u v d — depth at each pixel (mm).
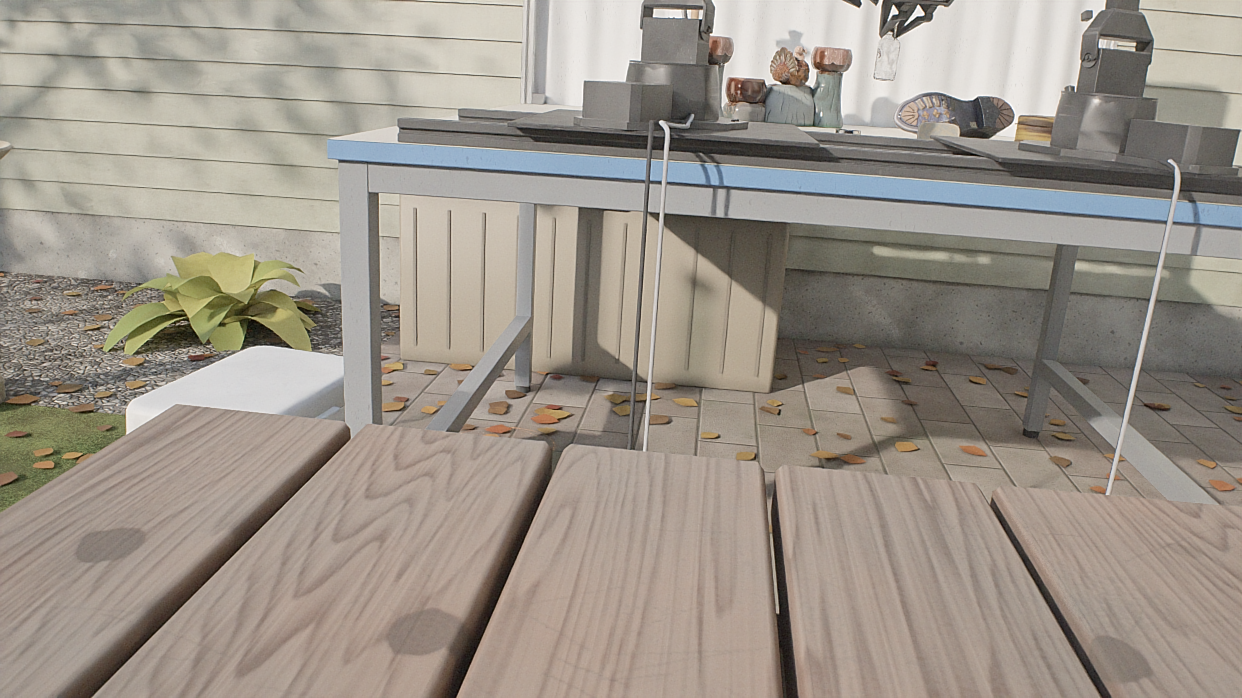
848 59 2068
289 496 335
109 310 3081
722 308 2611
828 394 2696
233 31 3138
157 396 1459
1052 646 261
